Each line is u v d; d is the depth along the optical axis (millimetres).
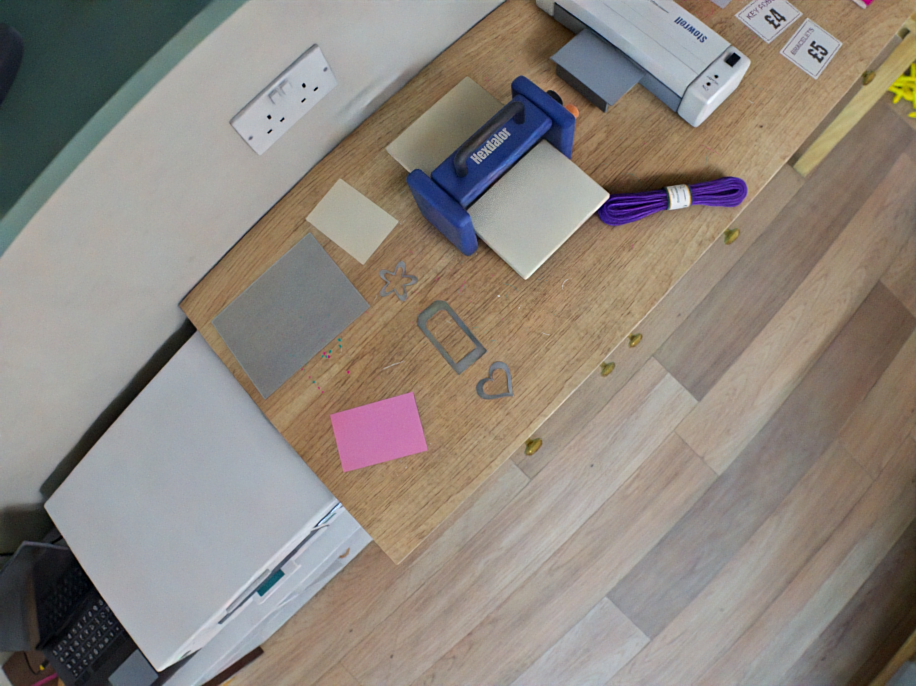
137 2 300
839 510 1519
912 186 1662
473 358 787
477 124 783
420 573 1606
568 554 1578
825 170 1700
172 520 810
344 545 1276
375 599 1603
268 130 717
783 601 1490
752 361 1622
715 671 1475
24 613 828
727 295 1662
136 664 902
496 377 780
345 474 776
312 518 795
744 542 1534
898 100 1719
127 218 644
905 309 1598
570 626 1541
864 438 1547
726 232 891
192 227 753
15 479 797
